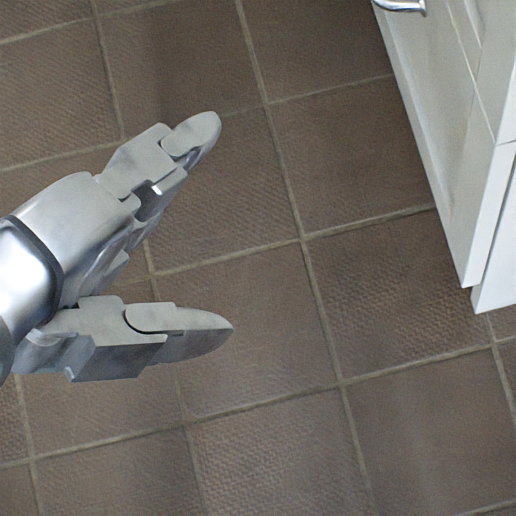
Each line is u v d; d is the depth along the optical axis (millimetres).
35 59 1437
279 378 1293
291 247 1341
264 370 1297
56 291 502
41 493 1265
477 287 1258
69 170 1386
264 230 1349
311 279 1329
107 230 523
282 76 1411
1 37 1449
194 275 1336
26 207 513
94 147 1396
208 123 607
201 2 1450
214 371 1299
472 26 926
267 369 1297
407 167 1365
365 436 1267
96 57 1433
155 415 1287
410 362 1292
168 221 1359
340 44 1421
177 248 1348
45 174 1386
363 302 1316
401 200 1352
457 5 957
